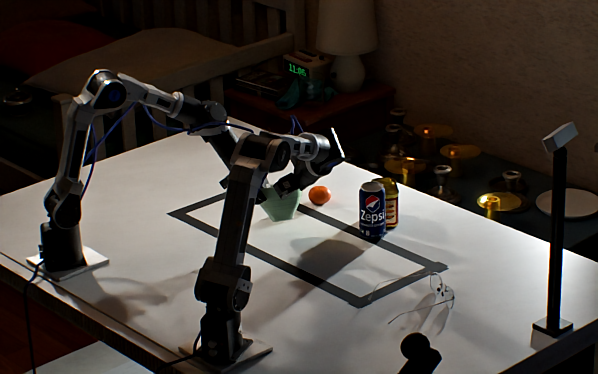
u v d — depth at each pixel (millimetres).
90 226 3697
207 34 5448
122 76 3411
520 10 4411
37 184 3929
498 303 3301
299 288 3387
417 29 4740
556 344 3151
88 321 3318
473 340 3163
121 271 3482
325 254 3532
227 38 5363
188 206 3784
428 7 4677
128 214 3753
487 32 4530
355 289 3376
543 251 3515
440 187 4299
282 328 3230
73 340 4689
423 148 4605
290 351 3144
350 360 3105
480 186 4401
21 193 3881
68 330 4746
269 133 3133
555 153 3031
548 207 4247
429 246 3554
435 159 4583
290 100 4692
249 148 3112
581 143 4391
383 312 3280
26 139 4785
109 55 5027
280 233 3636
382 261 3493
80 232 3669
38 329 4755
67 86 4896
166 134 4833
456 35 4626
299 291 3375
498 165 4531
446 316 3256
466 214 3702
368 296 3345
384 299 3332
